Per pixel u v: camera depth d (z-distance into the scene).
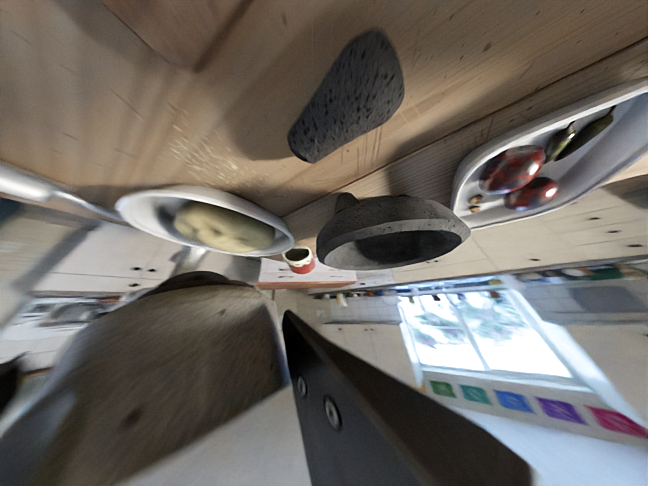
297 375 0.059
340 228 0.156
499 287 1.689
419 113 0.140
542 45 0.106
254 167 0.183
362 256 0.297
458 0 0.088
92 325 0.053
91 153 0.156
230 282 0.086
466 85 0.124
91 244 1.129
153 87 0.114
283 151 0.166
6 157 0.154
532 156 0.154
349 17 0.091
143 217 0.212
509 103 0.137
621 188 1.427
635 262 1.089
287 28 0.093
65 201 0.215
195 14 0.080
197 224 0.213
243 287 0.082
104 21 0.087
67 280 0.998
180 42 0.088
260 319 0.071
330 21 0.092
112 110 0.125
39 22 0.086
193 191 0.183
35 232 1.224
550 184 0.198
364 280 1.975
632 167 0.221
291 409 1.618
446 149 0.176
